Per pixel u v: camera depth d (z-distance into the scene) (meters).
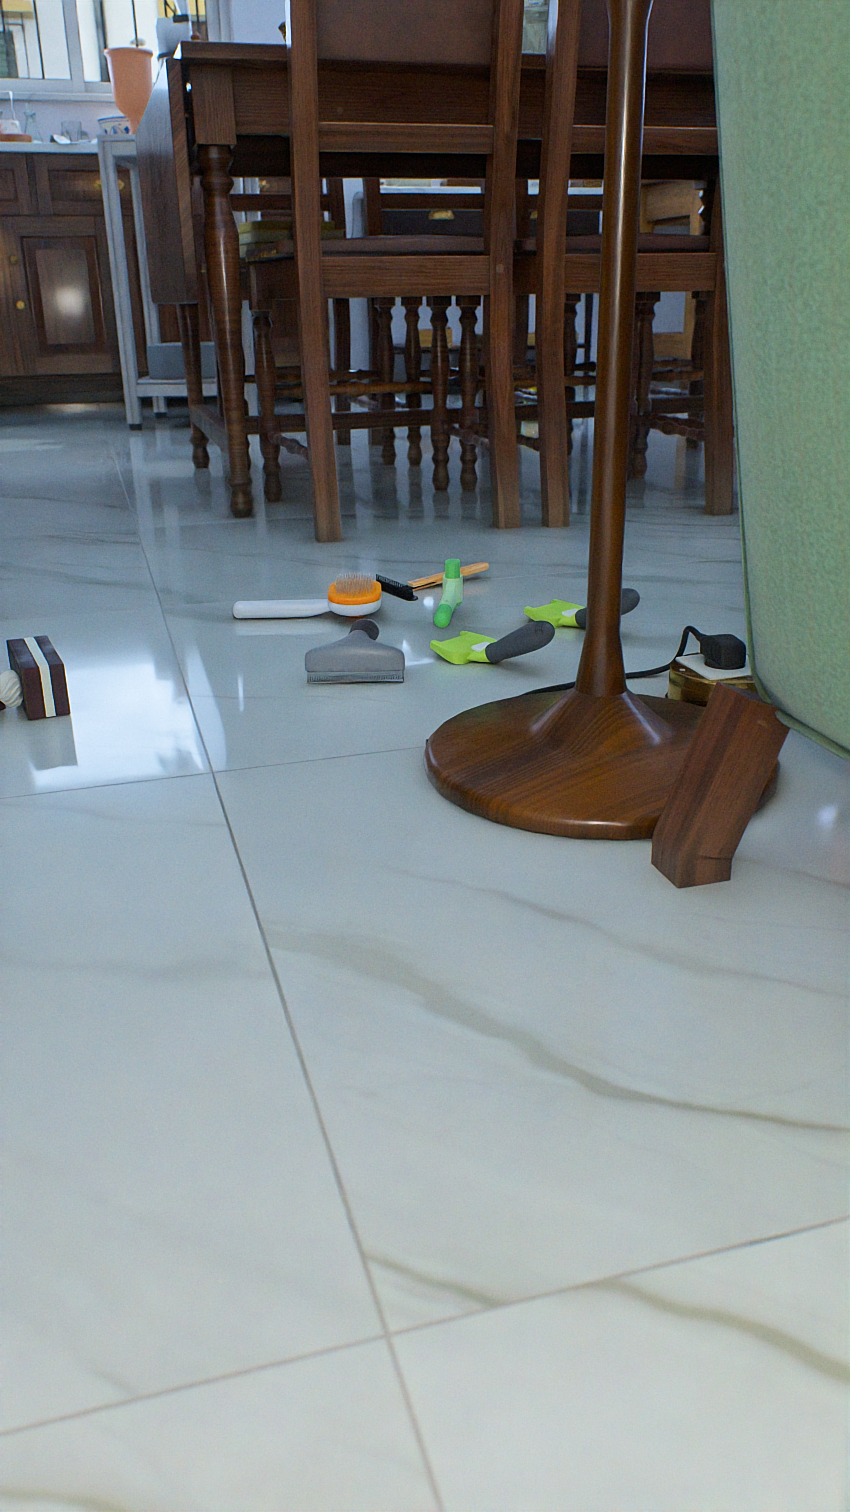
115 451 3.133
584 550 1.809
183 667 1.269
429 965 0.694
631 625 1.395
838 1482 0.388
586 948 0.708
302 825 0.882
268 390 2.219
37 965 0.702
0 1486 0.393
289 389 2.238
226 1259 0.484
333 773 0.977
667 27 1.801
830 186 0.526
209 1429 0.411
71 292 4.139
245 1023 0.642
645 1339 0.443
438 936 0.725
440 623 1.293
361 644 1.190
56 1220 0.506
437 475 2.379
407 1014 0.647
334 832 0.869
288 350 4.416
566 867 0.809
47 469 2.816
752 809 0.771
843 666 0.631
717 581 1.599
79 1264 0.483
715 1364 0.432
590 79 2.043
